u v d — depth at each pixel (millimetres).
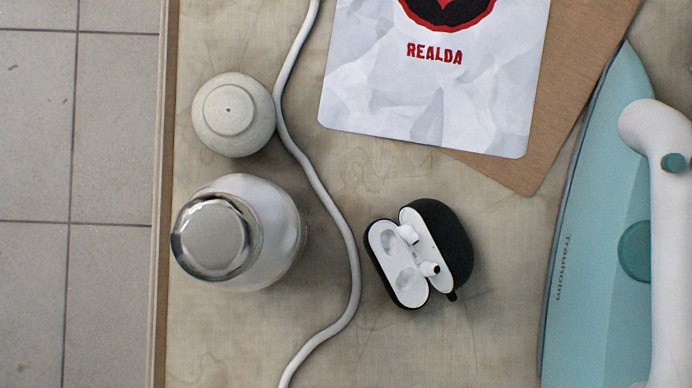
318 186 693
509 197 700
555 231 692
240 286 497
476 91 700
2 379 1451
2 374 1452
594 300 628
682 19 704
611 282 623
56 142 1464
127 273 1457
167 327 696
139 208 1461
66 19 1471
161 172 701
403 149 701
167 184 699
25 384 1451
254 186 500
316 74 703
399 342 696
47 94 1467
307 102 702
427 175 700
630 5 701
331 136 701
